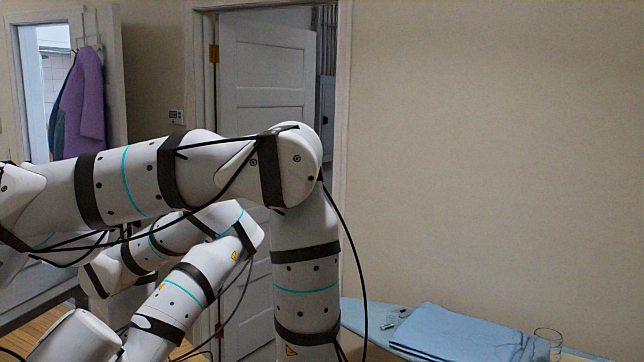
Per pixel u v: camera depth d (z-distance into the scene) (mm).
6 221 606
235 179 581
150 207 615
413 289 1902
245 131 2677
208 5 2240
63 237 695
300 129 649
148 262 1148
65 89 2371
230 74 2514
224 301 2720
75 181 599
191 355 1506
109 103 2363
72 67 2590
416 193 1830
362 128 1912
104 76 2408
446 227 1787
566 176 1540
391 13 1771
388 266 1947
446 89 1705
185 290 939
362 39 1851
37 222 615
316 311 690
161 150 593
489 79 1621
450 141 1727
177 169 593
